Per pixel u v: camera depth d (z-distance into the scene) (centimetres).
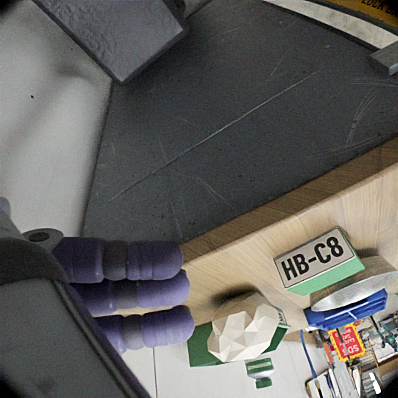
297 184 24.3
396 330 1334.5
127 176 44.8
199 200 31.0
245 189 27.7
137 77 76.6
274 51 39.8
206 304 37.9
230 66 45.4
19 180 39.0
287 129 29.0
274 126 30.5
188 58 60.2
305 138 26.8
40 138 47.7
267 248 26.2
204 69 51.1
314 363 173.1
